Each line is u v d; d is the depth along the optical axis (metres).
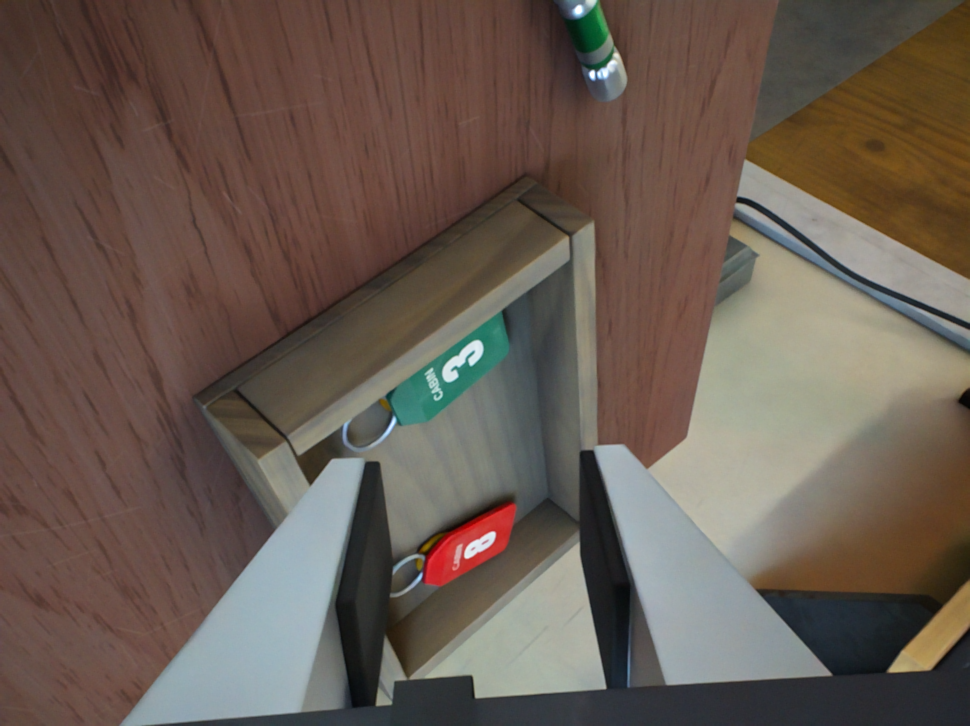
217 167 0.242
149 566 0.313
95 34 0.205
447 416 0.370
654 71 0.344
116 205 0.229
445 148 0.293
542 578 0.905
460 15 0.268
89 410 0.259
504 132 0.307
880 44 1.476
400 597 0.434
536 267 0.306
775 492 0.969
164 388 0.272
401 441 0.358
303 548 0.099
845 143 1.329
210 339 0.273
